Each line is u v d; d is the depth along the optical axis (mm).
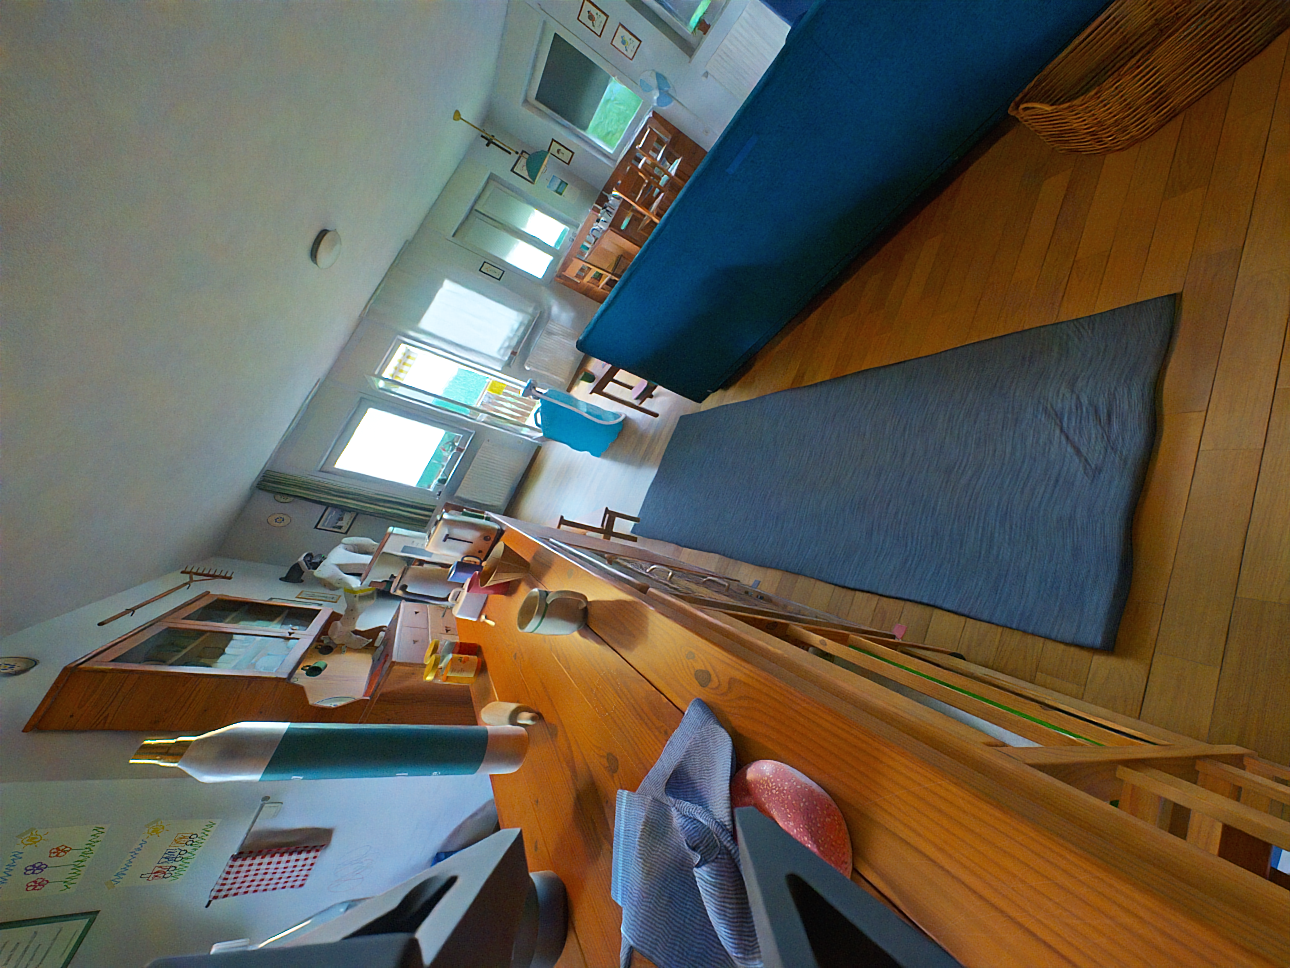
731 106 4546
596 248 5047
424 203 4875
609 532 2367
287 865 1729
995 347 1207
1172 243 984
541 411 3341
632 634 538
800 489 1577
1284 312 792
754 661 383
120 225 1653
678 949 277
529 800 559
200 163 1843
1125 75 1012
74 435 1967
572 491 3858
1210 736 655
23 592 2180
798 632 707
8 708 1758
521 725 633
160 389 2351
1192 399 840
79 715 1714
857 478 1393
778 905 72
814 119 1377
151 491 2777
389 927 66
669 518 2245
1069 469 943
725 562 1741
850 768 272
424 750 471
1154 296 966
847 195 1556
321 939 61
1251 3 1030
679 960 273
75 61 1263
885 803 249
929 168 1513
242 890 1675
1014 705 573
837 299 1928
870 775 261
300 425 4728
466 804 2106
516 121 5384
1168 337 905
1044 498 957
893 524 1221
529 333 5721
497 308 5448
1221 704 660
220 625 2363
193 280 2159
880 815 248
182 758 390
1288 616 647
